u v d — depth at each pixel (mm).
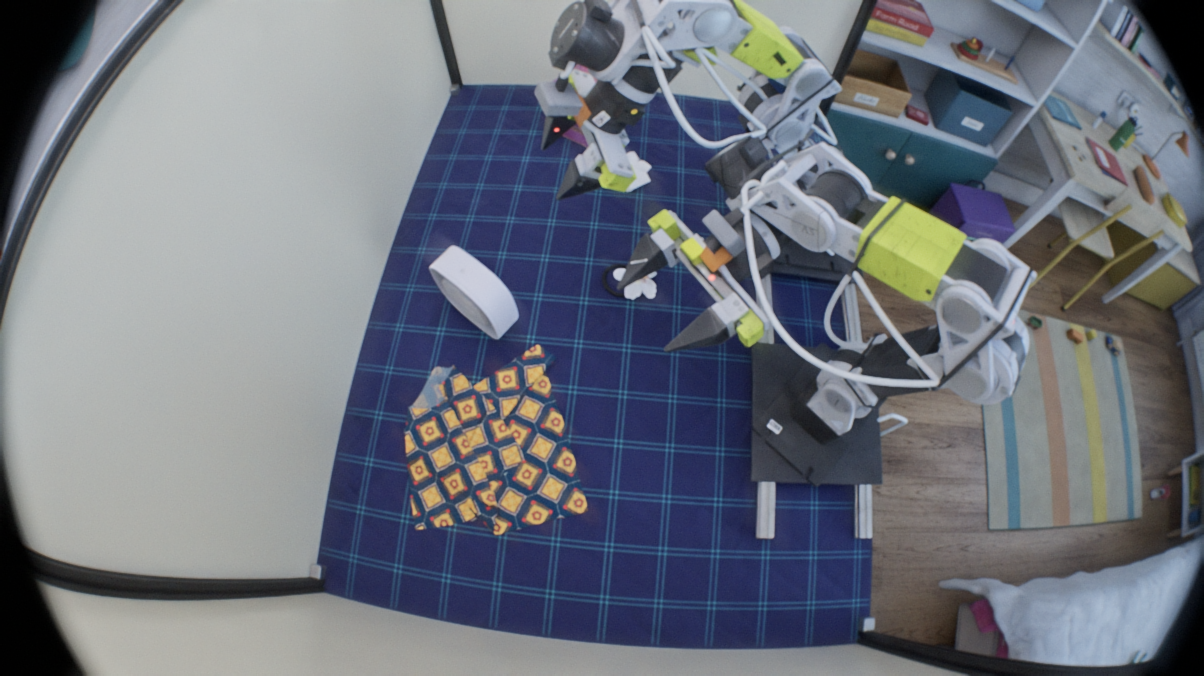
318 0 457
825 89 470
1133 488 1405
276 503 522
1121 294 1802
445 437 674
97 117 208
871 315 1680
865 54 1468
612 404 715
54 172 168
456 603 603
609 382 728
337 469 664
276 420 525
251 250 453
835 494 670
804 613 606
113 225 258
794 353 724
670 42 383
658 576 626
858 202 404
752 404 694
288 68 446
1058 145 1225
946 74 1382
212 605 349
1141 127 1173
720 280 484
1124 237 1696
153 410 325
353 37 559
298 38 446
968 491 1438
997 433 1511
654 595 617
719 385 730
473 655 446
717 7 355
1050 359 1632
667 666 487
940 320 358
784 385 704
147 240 302
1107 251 1406
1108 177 1178
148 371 318
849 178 404
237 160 403
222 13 313
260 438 493
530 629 594
